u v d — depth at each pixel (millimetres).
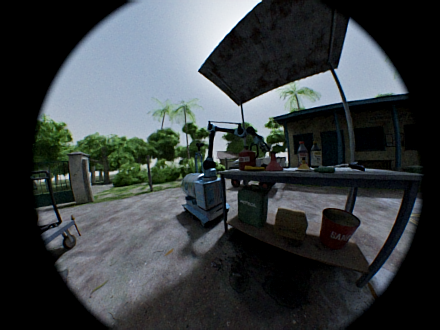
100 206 944
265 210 731
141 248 480
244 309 178
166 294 213
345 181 218
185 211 1283
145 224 833
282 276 315
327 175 256
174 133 12836
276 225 573
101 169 5754
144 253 442
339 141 1734
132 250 425
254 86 833
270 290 251
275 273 347
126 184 3468
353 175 177
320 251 300
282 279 296
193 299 220
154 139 10408
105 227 533
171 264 419
